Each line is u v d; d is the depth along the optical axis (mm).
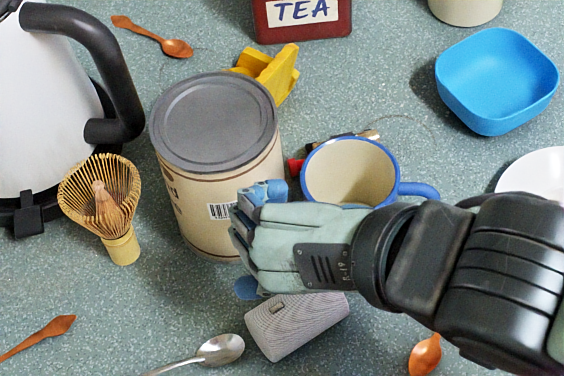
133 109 777
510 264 458
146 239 829
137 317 785
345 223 552
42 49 750
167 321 781
